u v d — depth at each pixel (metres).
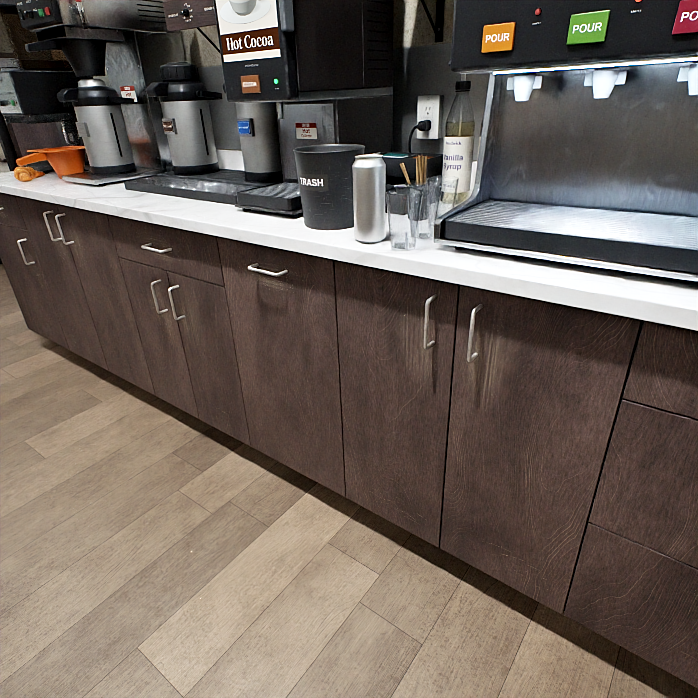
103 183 1.836
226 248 1.292
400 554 1.356
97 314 1.967
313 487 1.598
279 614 1.217
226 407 1.630
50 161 2.009
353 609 1.220
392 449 1.207
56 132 3.578
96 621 1.224
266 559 1.360
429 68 1.442
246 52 1.144
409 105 1.522
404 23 1.436
